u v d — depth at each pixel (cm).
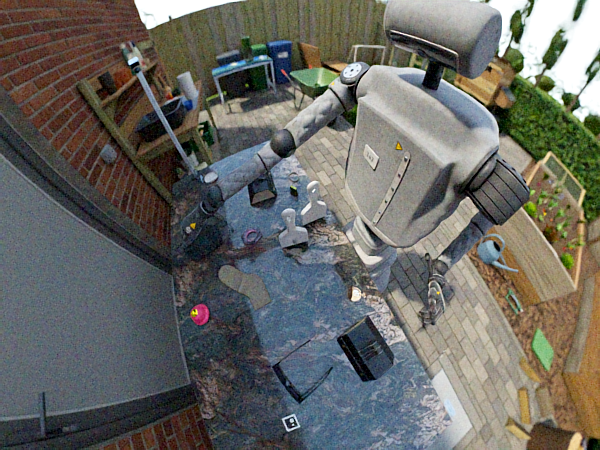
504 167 21.7
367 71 40.9
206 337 54.1
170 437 42.0
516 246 116.2
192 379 45.8
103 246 64.5
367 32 351.8
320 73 243.7
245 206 83.6
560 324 91.4
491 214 24.6
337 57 388.4
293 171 94.8
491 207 24.3
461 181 28.8
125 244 82.1
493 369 89.5
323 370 50.2
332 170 198.6
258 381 47.8
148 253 101.9
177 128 102.7
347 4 281.7
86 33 39.4
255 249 72.4
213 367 49.0
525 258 108.5
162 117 62.1
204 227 75.6
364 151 50.7
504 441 55.6
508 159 234.3
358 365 47.9
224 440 36.1
